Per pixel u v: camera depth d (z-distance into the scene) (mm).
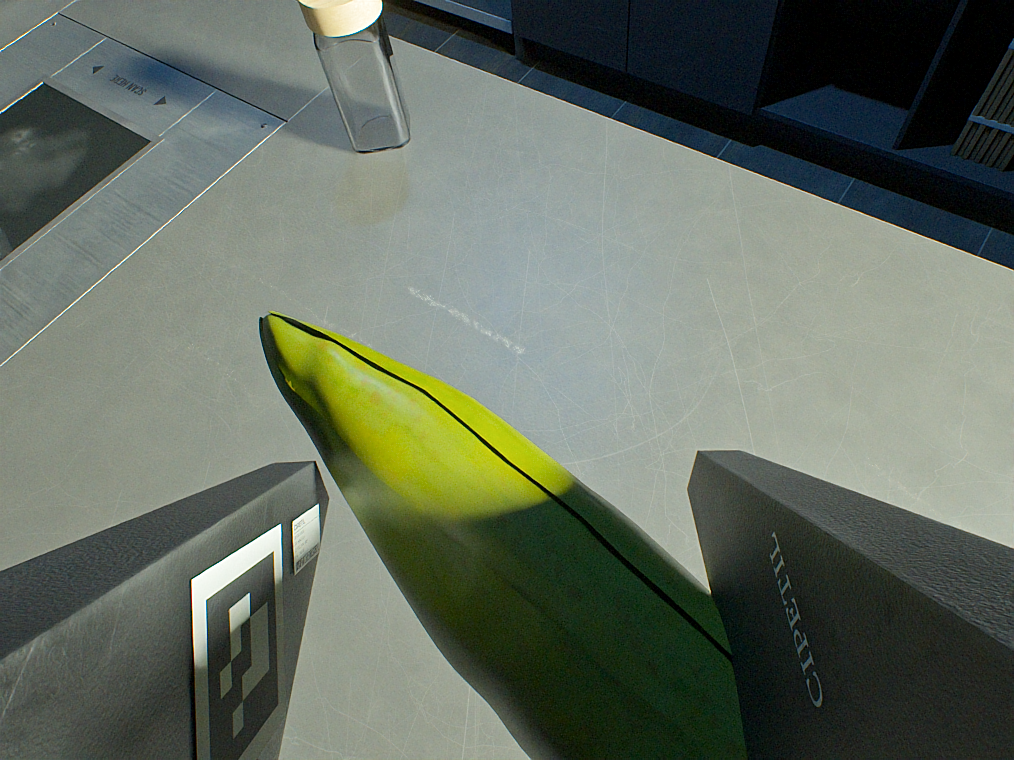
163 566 60
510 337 403
